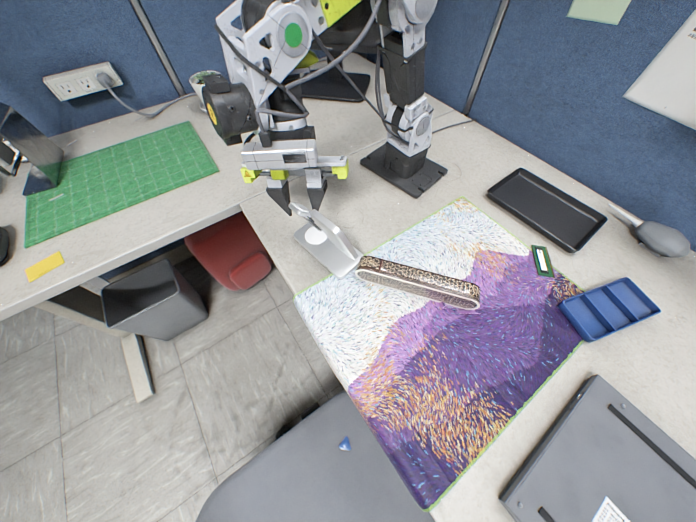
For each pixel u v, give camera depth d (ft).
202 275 4.285
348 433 1.859
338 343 1.315
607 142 1.889
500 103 2.385
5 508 2.686
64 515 2.667
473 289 1.328
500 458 1.059
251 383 3.391
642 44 1.527
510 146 2.244
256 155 1.016
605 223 1.761
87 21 2.071
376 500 1.664
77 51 2.150
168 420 3.156
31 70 2.073
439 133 2.350
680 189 1.690
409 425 1.121
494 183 1.981
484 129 2.388
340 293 1.470
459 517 0.961
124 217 1.793
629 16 1.515
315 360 3.550
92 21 2.087
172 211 1.823
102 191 1.919
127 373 3.450
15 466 2.887
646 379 1.220
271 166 1.058
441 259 1.596
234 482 1.711
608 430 1.051
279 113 0.938
